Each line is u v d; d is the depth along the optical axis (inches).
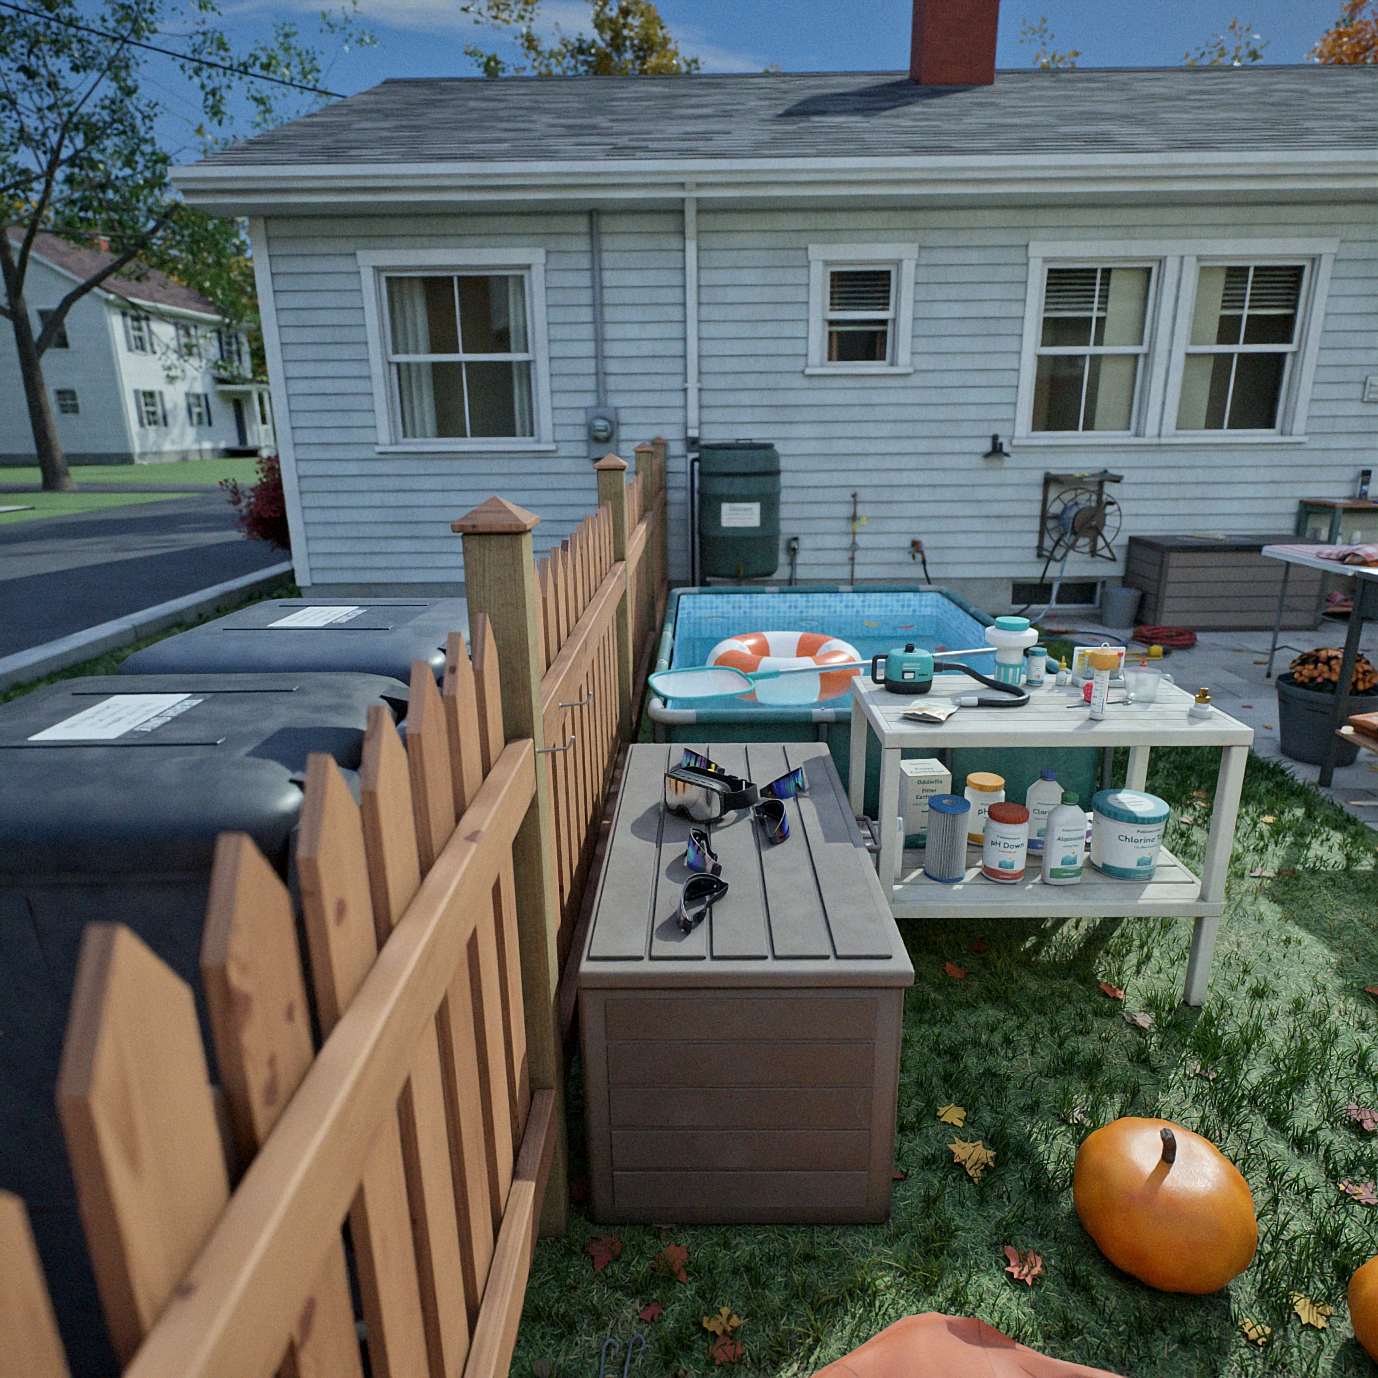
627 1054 62.75
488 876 43.84
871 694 94.79
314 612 78.05
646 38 697.97
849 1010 61.61
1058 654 227.13
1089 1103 76.54
